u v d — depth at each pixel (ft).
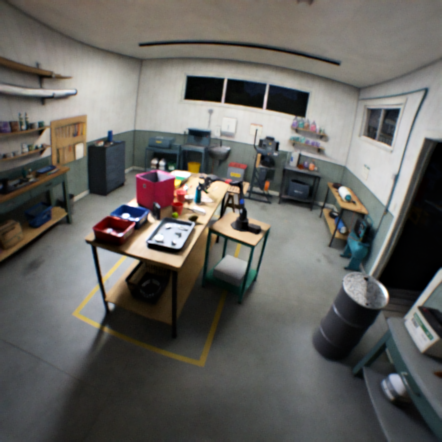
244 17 6.130
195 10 5.924
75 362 5.034
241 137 16.894
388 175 9.141
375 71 8.526
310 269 10.433
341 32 5.791
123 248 5.482
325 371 5.788
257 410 4.715
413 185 7.204
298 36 7.004
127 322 6.795
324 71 11.809
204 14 6.204
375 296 5.521
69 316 6.369
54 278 7.641
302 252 11.620
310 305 8.403
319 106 14.603
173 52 13.054
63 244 9.574
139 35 8.765
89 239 5.566
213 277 8.575
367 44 6.170
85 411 4.054
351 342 5.726
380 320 7.630
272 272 9.996
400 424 4.078
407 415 4.235
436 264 11.862
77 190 13.418
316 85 13.966
